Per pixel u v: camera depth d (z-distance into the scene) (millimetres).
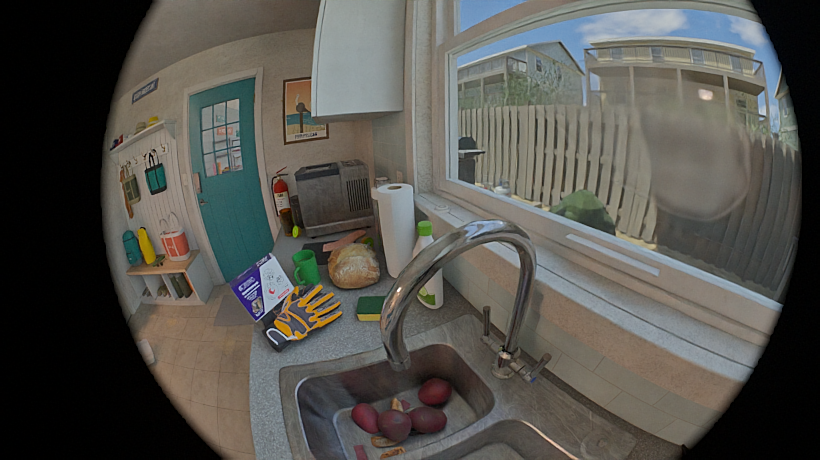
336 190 892
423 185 757
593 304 236
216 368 494
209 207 1234
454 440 196
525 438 211
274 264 417
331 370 311
